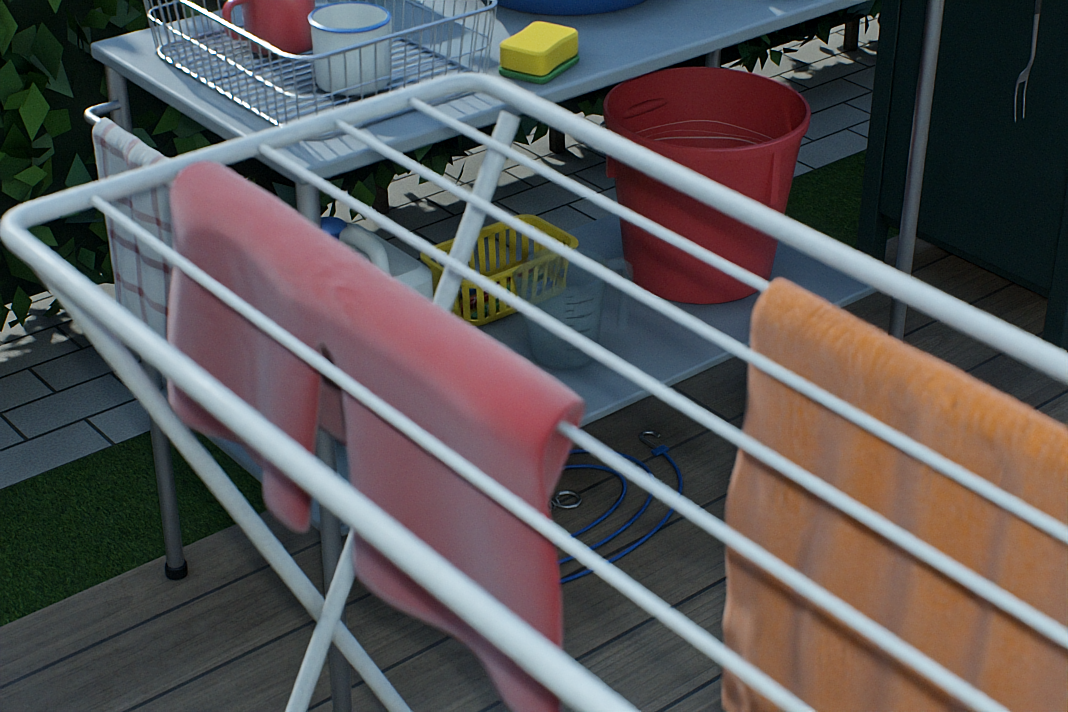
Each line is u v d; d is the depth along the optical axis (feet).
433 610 4.381
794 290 4.259
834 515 4.304
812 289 8.830
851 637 4.451
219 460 9.395
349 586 5.626
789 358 4.278
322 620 5.643
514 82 6.914
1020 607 3.313
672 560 8.697
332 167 6.333
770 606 4.650
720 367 10.193
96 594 8.461
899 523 4.177
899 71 10.435
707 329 4.157
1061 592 3.870
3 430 9.623
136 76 7.004
